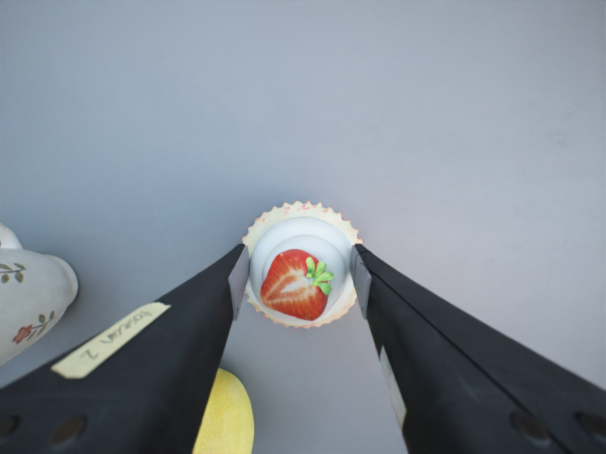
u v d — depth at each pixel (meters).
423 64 0.153
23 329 0.123
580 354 0.175
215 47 0.152
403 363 0.058
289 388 0.176
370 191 0.162
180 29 0.150
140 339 0.056
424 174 0.161
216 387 0.140
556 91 0.156
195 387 0.058
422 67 0.154
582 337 0.173
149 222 0.163
